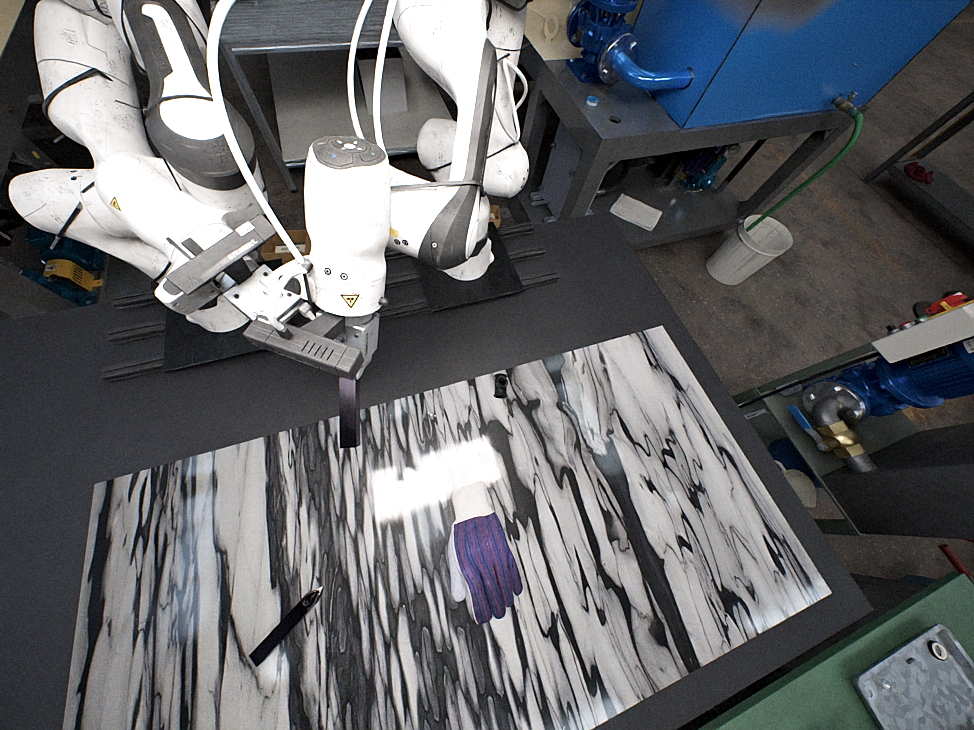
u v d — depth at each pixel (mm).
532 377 912
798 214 2665
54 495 697
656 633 686
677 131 1411
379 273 392
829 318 2216
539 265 1092
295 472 755
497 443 825
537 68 1614
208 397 812
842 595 751
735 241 2071
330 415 820
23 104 1238
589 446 843
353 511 732
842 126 1741
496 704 617
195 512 704
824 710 703
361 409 834
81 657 594
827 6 1162
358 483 757
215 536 689
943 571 1587
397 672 623
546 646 661
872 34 1324
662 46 1420
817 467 1177
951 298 827
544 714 617
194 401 805
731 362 1993
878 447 1233
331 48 1678
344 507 734
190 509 706
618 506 787
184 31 401
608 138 1329
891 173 2795
